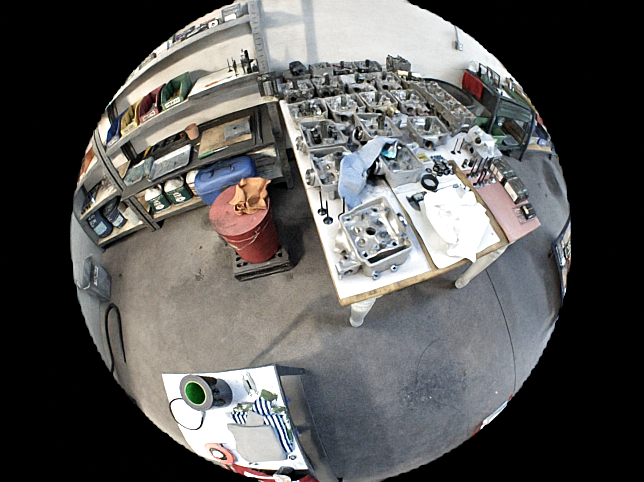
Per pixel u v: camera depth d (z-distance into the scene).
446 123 0.994
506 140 1.850
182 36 0.725
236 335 1.333
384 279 0.665
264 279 1.508
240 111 1.520
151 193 1.514
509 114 1.376
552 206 1.626
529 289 1.274
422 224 0.744
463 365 1.120
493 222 0.729
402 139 0.943
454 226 0.682
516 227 0.707
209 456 0.433
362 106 1.001
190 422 0.527
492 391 0.962
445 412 0.978
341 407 1.090
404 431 0.960
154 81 1.039
